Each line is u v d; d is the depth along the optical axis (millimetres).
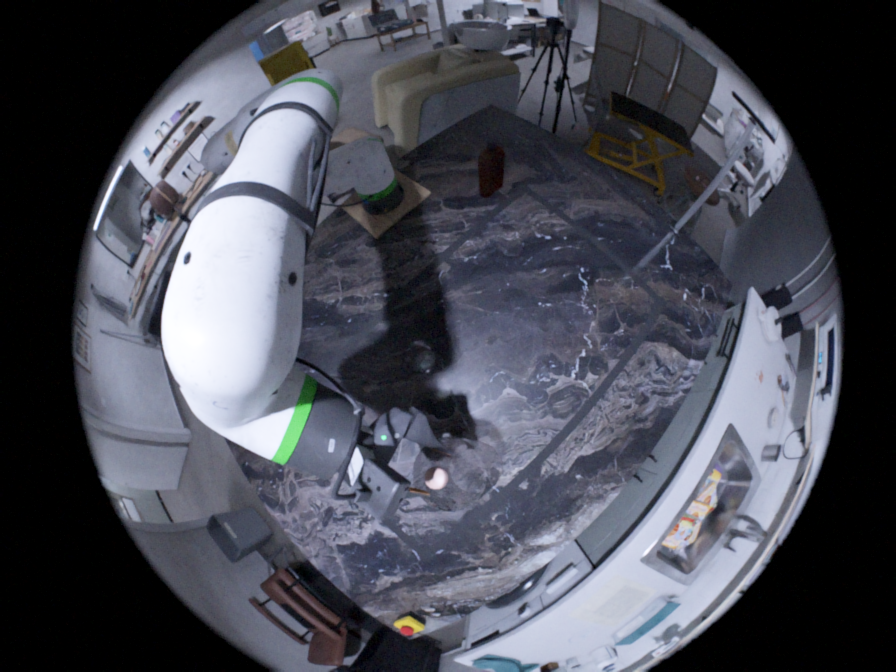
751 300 649
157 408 1359
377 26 2457
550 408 672
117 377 872
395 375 728
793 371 528
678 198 1777
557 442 648
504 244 794
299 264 166
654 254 747
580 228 788
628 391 659
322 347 767
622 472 606
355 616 1176
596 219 793
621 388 664
